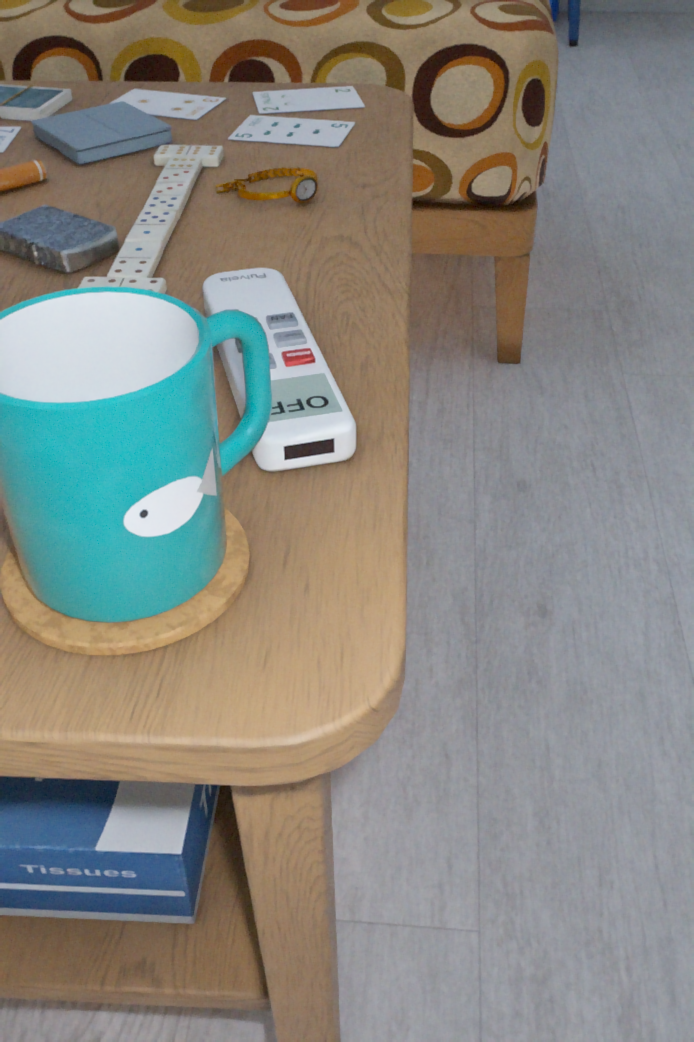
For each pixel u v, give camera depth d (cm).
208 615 37.6
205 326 34.6
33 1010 68.9
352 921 73.7
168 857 53.8
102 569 35.0
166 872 54.7
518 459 118.1
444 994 69.5
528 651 94.4
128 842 54.1
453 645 95.1
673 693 90.3
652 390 129.5
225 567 39.5
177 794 56.5
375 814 80.8
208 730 34.0
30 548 35.4
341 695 35.2
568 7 273.2
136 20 113.0
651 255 160.6
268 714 34.5
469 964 71.2
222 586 38.6
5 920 58.3
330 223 66.6
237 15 112.3
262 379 40.1
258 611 38.4
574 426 123.3
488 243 123.3
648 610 98.5
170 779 34.8
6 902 57.5
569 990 69.7
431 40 110.1
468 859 77.6
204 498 35.9
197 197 70.2
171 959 56.4
